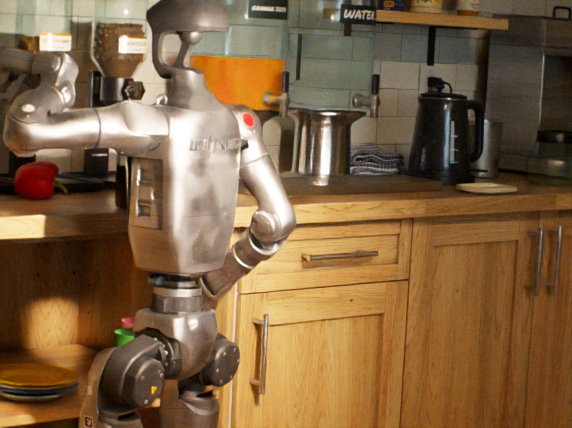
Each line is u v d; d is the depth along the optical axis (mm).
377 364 3605
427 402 3731
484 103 4594
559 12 4770
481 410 3863
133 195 2761
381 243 3568
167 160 2710
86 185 3345
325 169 3831
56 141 2606
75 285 3710
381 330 3600
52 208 3033
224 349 2915
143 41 3492
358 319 3549
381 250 3571
